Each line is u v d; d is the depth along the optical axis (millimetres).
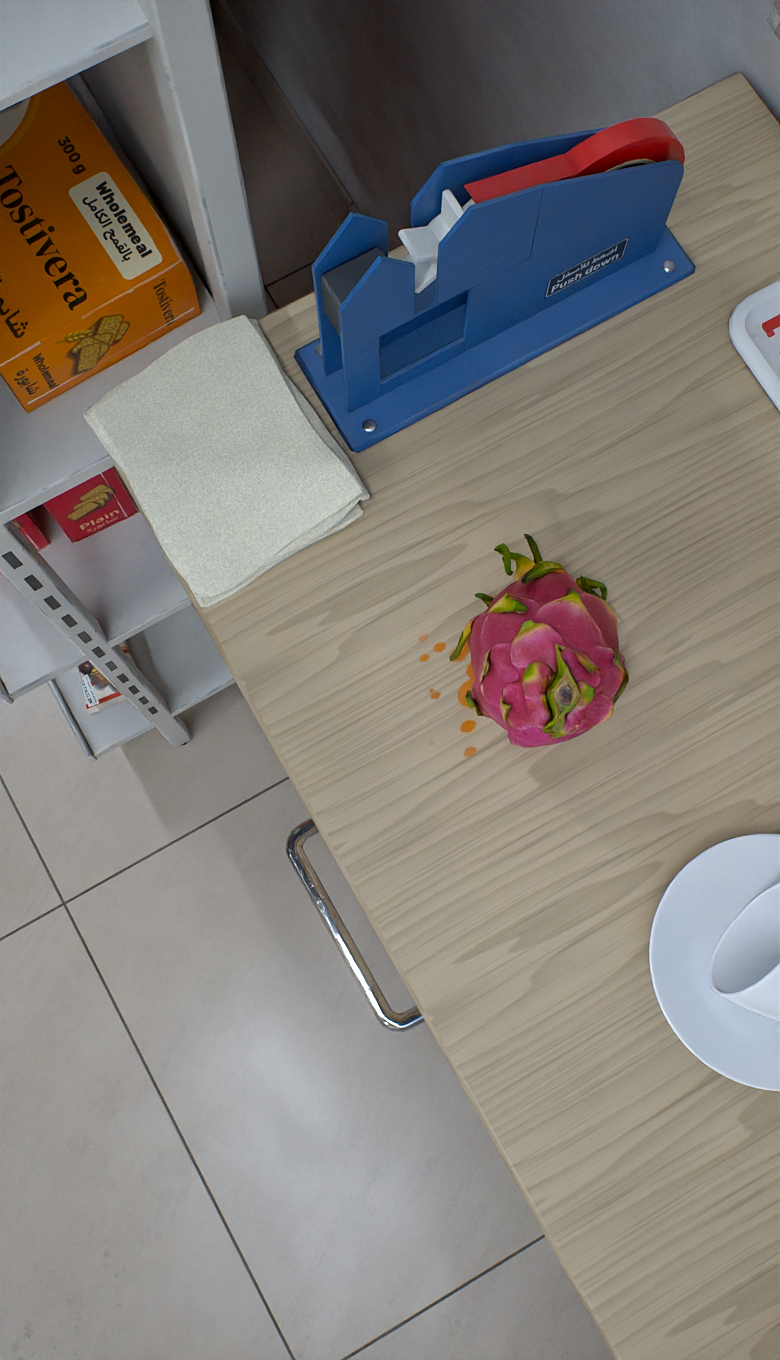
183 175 602
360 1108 1431
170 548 640
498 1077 597
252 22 1607
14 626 1078
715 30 735
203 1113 1432
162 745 1530
